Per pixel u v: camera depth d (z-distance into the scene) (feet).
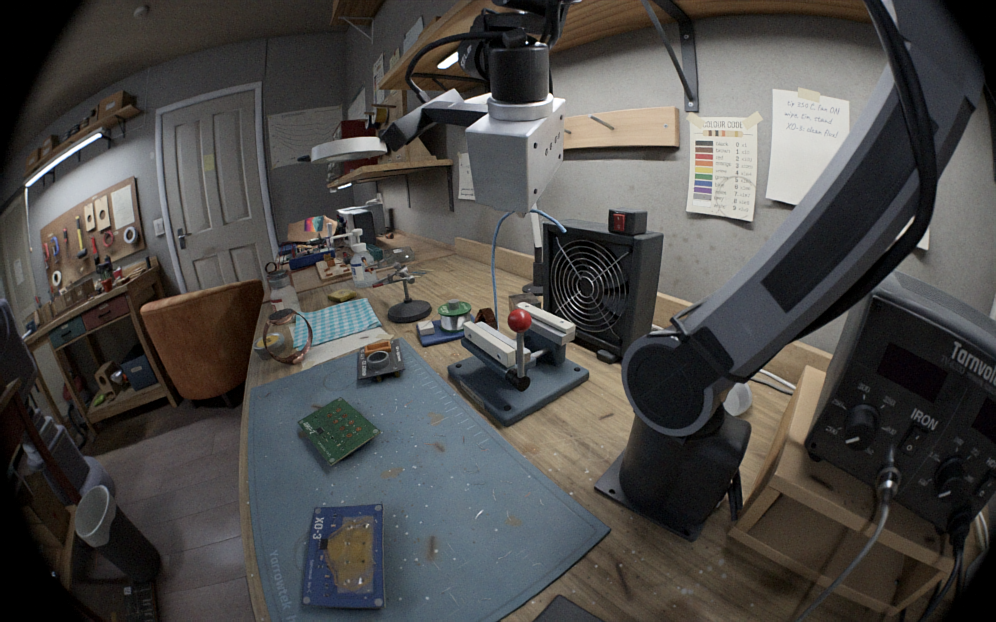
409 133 0.936
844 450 0.352
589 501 0.717
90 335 3.030
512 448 0.896
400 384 1.199
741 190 1.092
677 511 0.617
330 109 6.119
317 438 0.849
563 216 2.018
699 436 0.541
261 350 1.324
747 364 0.380
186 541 1.851
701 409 0.454
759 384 1.064
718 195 1.187
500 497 0.735
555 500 0.720
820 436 0.403
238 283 4.596
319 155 1.500
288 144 5.812
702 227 1.310
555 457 0.867
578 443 0.912
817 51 0.560
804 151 0.805
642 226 1.096
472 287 2.251
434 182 3.370
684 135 1.220
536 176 0.961
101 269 2.698
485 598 0.483
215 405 4.425
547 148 0.976
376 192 5.376
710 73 0.988
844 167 0.221
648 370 0.540
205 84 3.775
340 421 0.932
